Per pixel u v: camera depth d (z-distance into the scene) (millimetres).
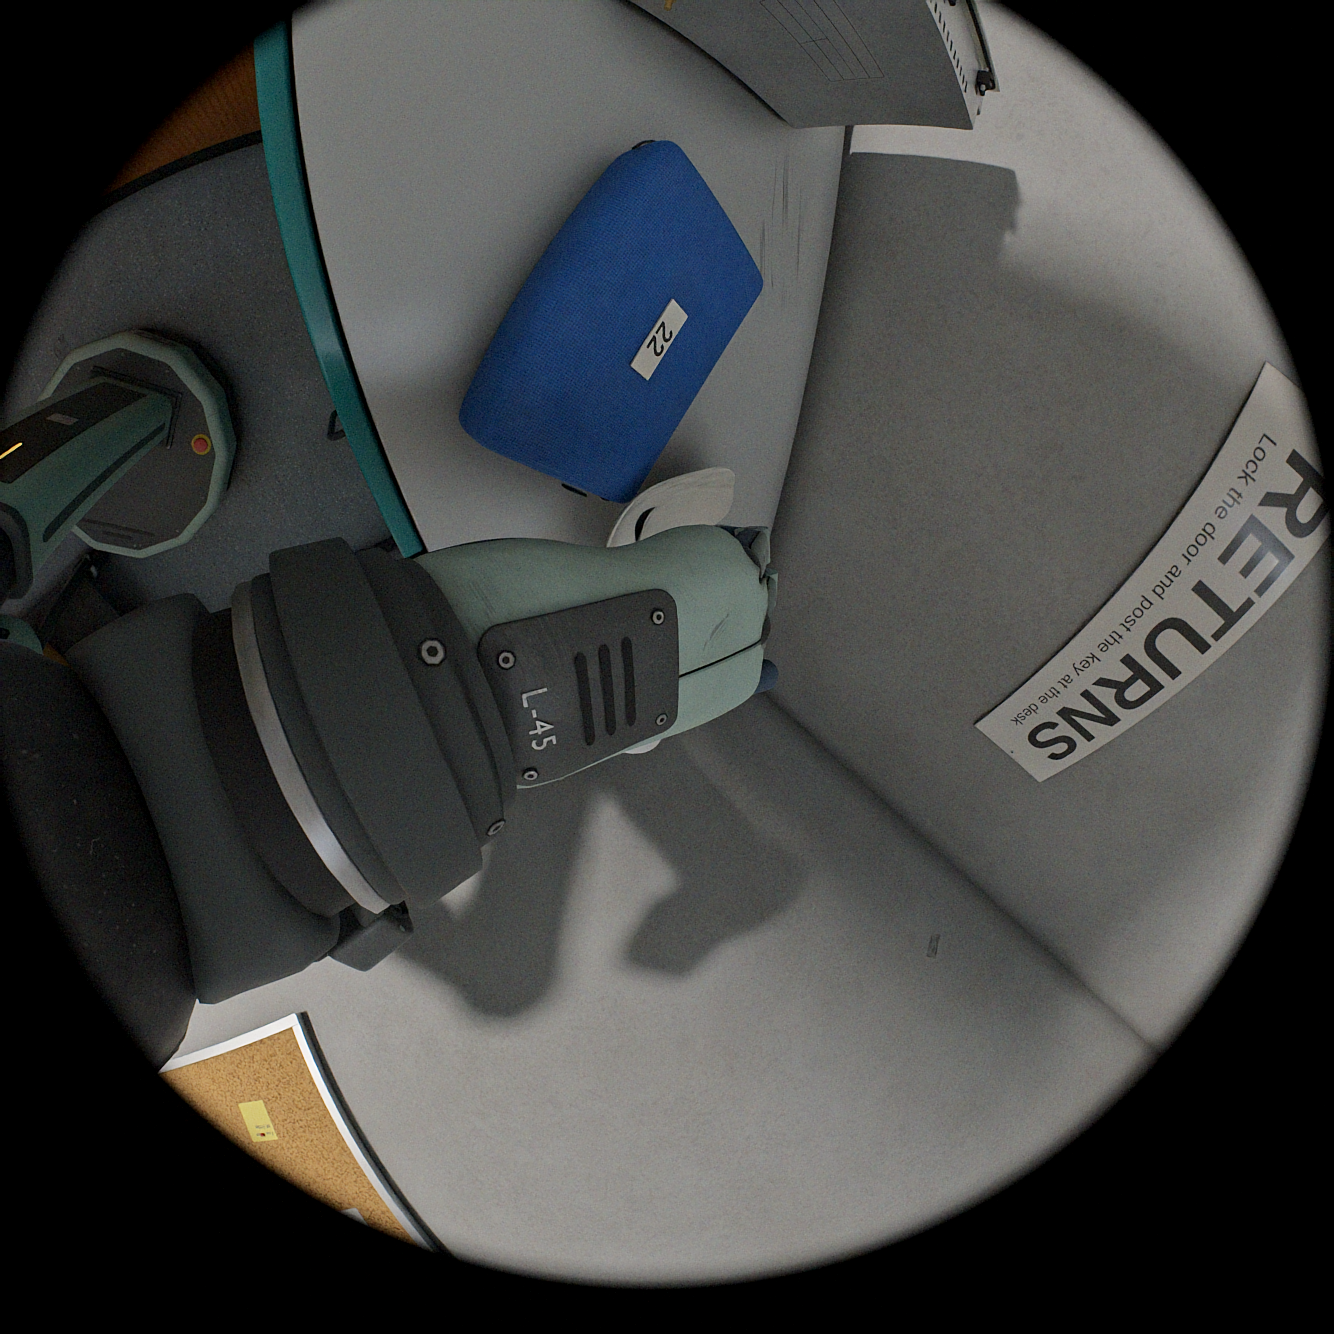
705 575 83
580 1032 364
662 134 141
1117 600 211
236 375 573
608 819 611
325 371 137
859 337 324
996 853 418
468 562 63
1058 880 321
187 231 281
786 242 247
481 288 155
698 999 404
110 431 215
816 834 582
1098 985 236
